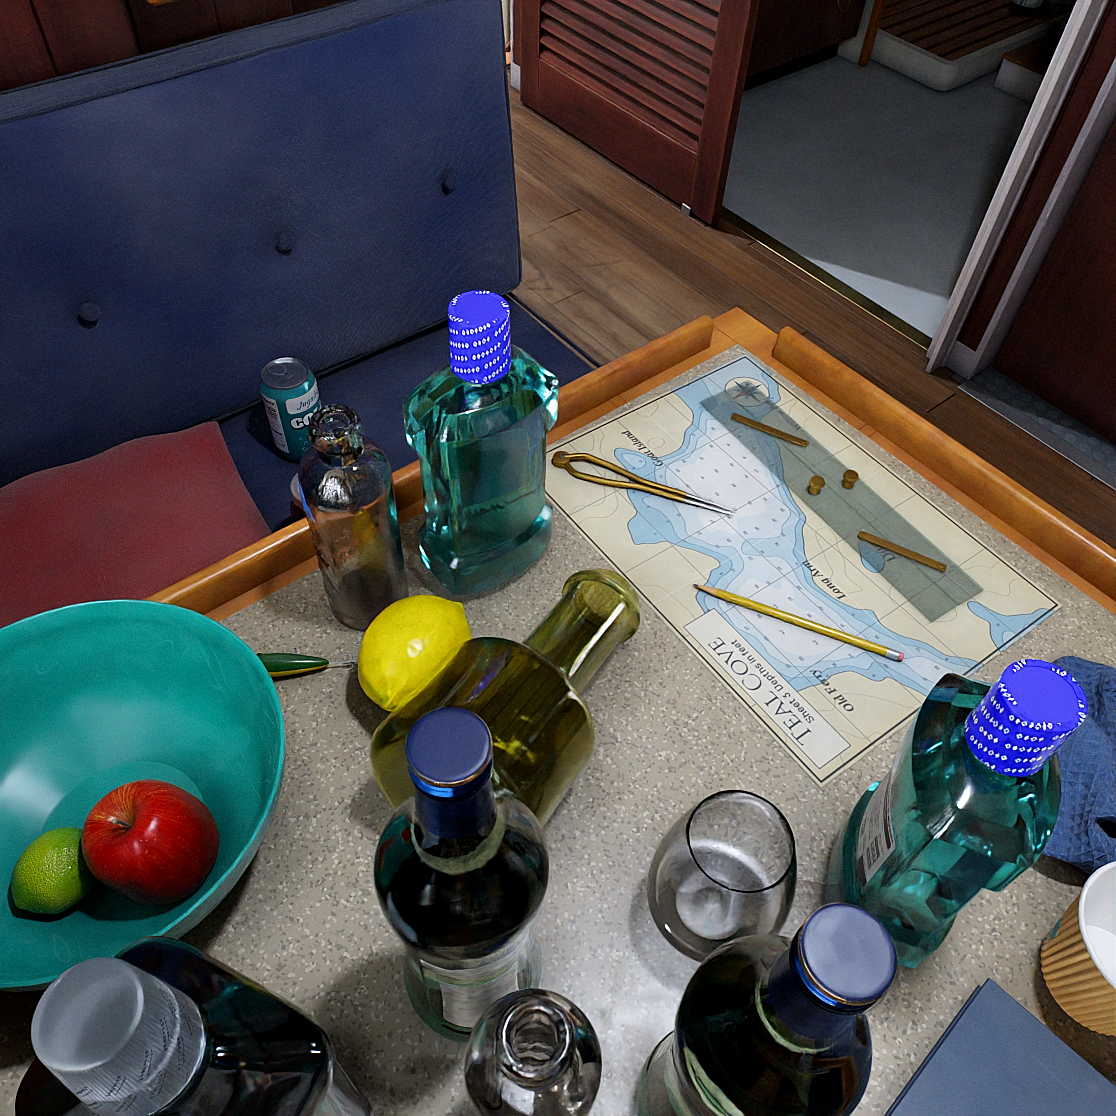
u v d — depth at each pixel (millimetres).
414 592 756
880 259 2373
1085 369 1957
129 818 569
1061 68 1593
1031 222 1815
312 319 1212
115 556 938
